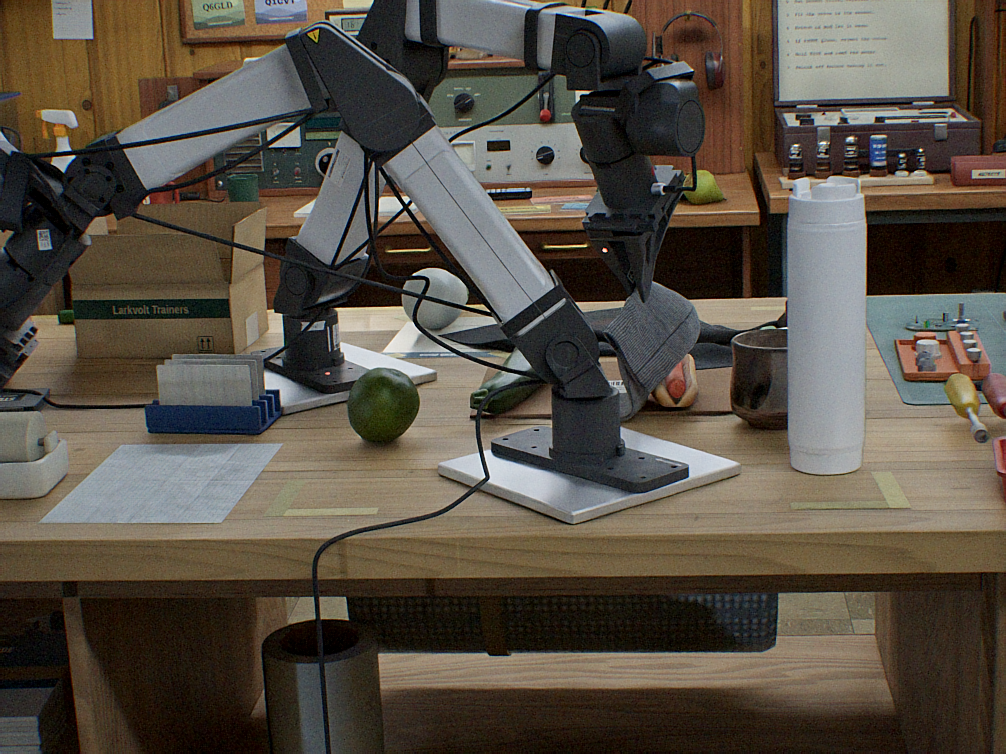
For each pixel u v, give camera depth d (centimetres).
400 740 216.9
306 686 178.7
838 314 159.8
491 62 422.5
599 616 210.1
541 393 194.0
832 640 240.0
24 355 159.1
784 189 395.4
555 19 170.7
